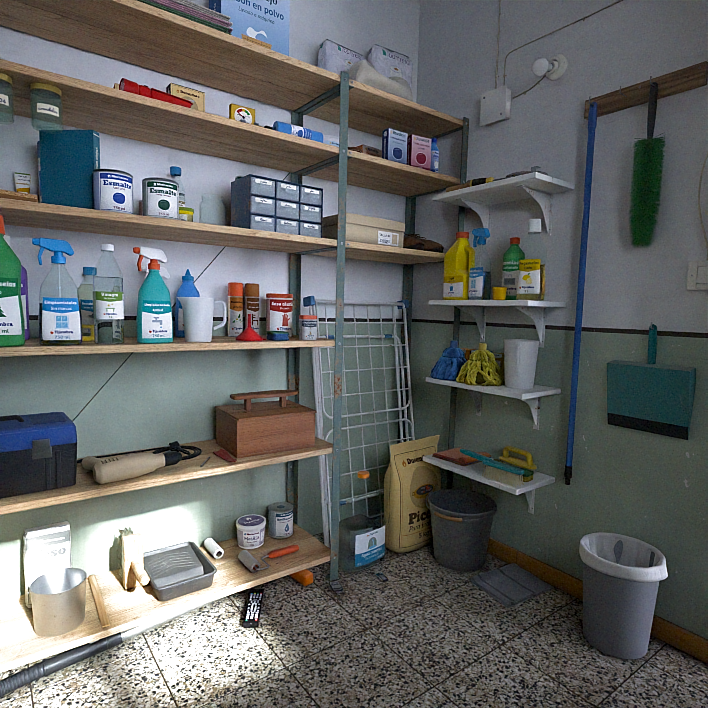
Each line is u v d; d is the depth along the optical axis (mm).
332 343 1847
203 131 1596
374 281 2400
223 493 2034
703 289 1482
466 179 2219
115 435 1765
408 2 2364
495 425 2144
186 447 1825
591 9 1744
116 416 1761
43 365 1615
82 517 1727
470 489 2269
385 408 2519
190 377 1906
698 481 1537
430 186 2231
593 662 1524
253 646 1557
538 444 1980
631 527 1704
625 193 1677
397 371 2460
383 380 2492
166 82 1756
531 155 1955
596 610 1571
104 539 1776
